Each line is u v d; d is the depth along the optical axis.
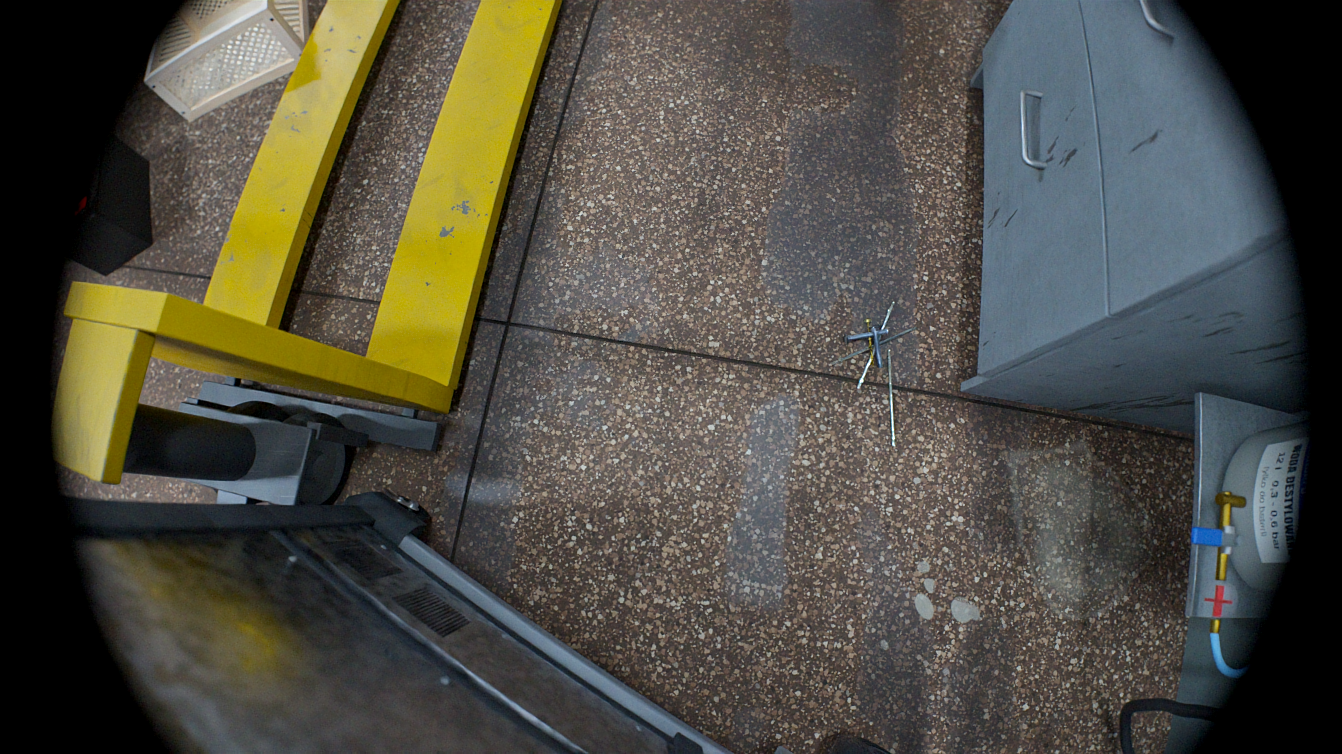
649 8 1.144
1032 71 0.792
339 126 1.019
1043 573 0.899
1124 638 0.871
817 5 1.140
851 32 1.124
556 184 1.059
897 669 0.874
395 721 0.424
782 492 0.936
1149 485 0.924
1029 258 0.755
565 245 1.033
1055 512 0.919
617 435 0.960
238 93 1.124
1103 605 0.885
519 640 0.738
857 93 1.091
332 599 0.537
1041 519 0.917
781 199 1.045
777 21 1.132
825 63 1.108
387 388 0.766
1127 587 0.889
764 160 1.062
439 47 1.136
